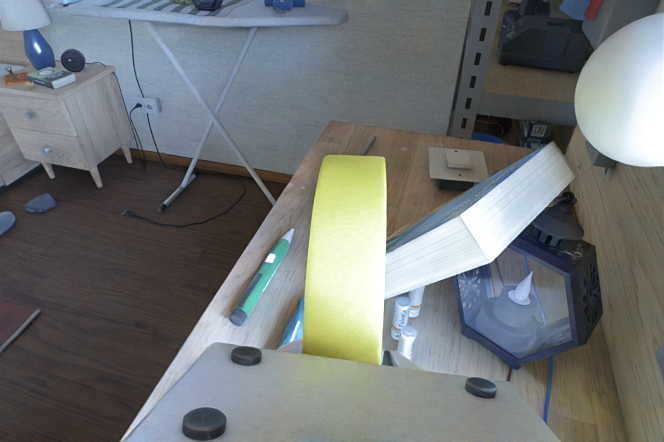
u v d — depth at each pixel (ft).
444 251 0.939
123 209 6.671
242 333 1.400
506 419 0.240
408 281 1.079
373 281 0.427
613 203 1.505
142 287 5.426
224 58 6.153
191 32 6.051
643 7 1.432
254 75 6.182
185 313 5.109
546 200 1.009
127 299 5.273
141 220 6.461
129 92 7.031
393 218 1.858
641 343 1.152
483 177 1.920
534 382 1.259
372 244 0.439
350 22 5.339
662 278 1.111
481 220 0.885
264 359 0.284
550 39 2.499
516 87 2.413
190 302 5.240
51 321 5.010
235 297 1.517
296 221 1.843
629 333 1.225
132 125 7.457
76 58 6.382
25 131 6.542
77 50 6.388
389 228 1.807
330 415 0.223
